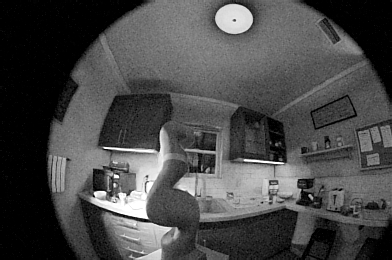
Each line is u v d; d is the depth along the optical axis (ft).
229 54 2.237
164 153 1.437
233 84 3.734
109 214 1.421
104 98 1.673
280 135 5.010
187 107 4.431
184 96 4.371
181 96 4.328
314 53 1.229
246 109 4.195
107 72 1.169
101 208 1.326
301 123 3.868
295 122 4.218
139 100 2.716
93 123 1.509
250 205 3.402
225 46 1.919
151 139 2.837
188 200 1.186
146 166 3.556
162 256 0.913
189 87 3.869
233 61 2.531
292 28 0.762
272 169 5.617
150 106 2.899
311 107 3.200
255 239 2.790
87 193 1.176
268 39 1.430
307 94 3.207
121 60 1.294
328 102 2.323
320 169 2.934
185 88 3.905
